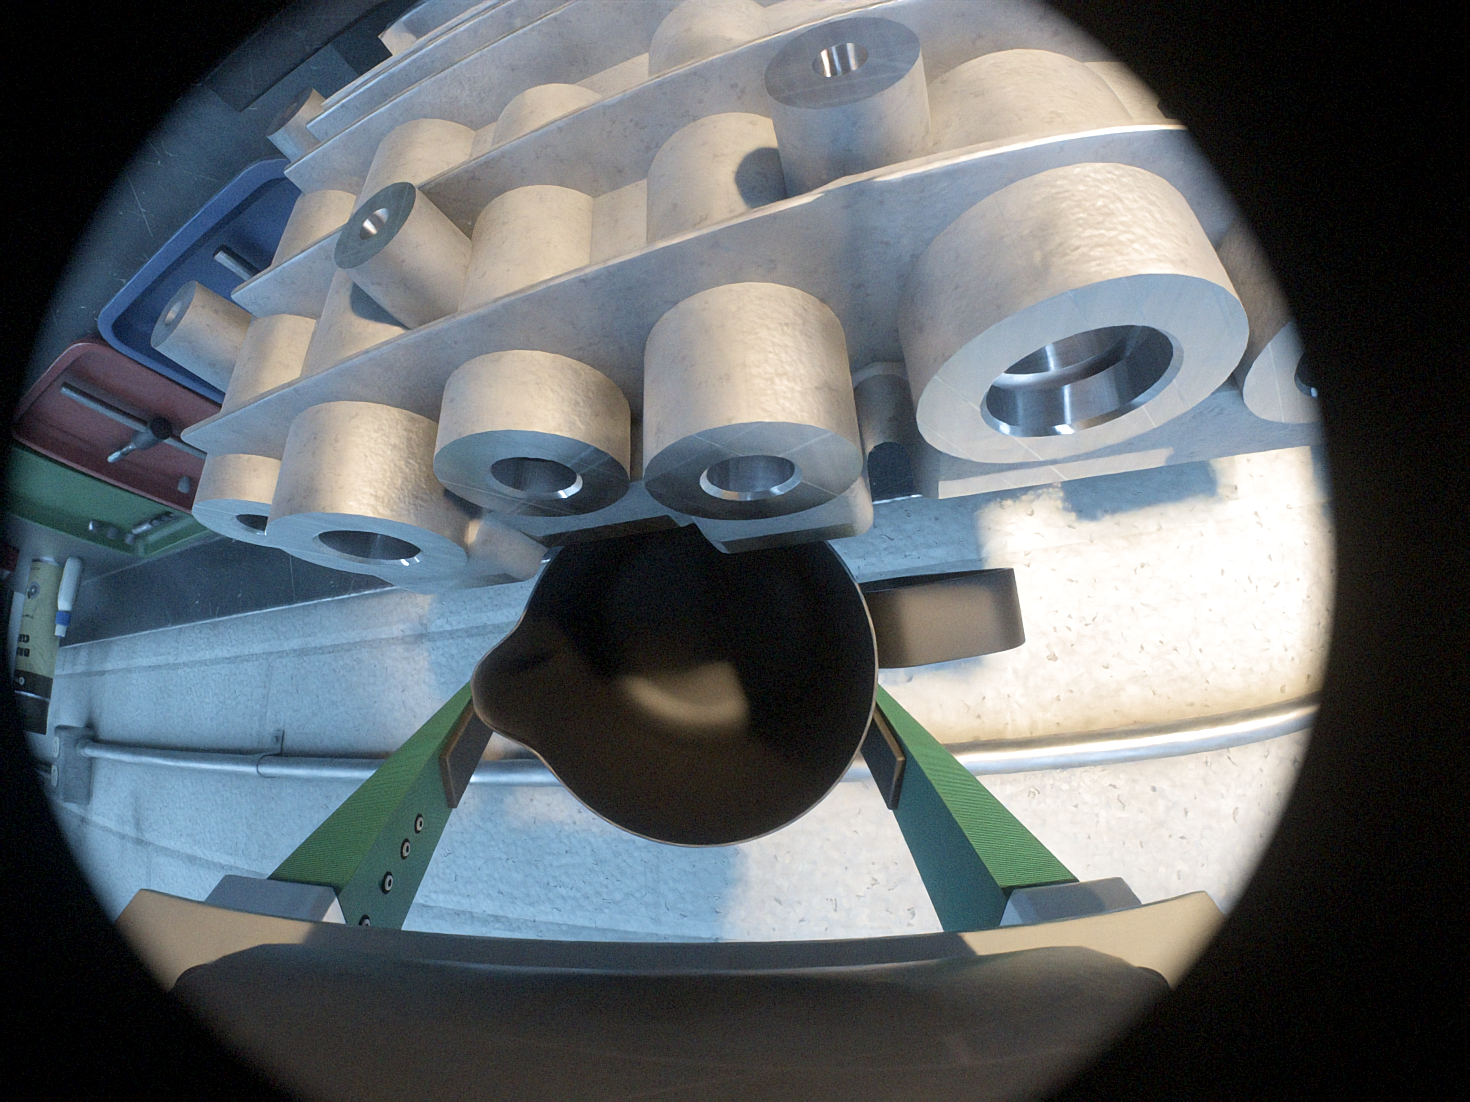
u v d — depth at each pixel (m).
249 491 0.093
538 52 0.093
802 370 0.059
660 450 0.061
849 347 0.072
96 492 0.483
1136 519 0.294
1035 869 0.080
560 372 0.072
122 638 0.682
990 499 0.329
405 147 0.101
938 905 0.096
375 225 0.080
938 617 0.128
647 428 0.066
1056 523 0.310
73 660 0.741
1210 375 0.053
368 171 0.114
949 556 0.330
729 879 0.321
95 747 0.606
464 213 0.087
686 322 0.063
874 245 0.057
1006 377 0.069
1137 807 0.255
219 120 0.195
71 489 0.473
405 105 0.101
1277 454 0.270
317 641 0.516
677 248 0.058
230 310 0.108
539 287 0.063
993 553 0.321
